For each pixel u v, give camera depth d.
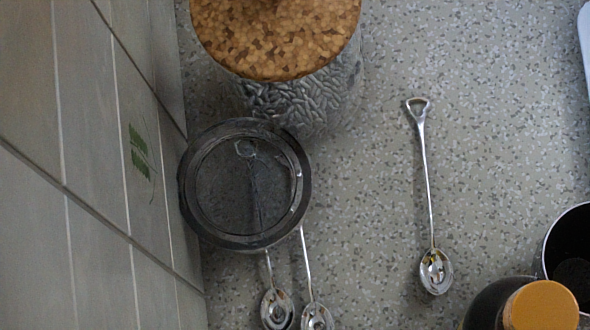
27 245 0.365
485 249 0.758
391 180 0.767
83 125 0.469
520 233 0.760
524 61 0.786
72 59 0.464
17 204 0.360
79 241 0.436
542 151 0.772
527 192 0.766
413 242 0.759
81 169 0.455
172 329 0.609
